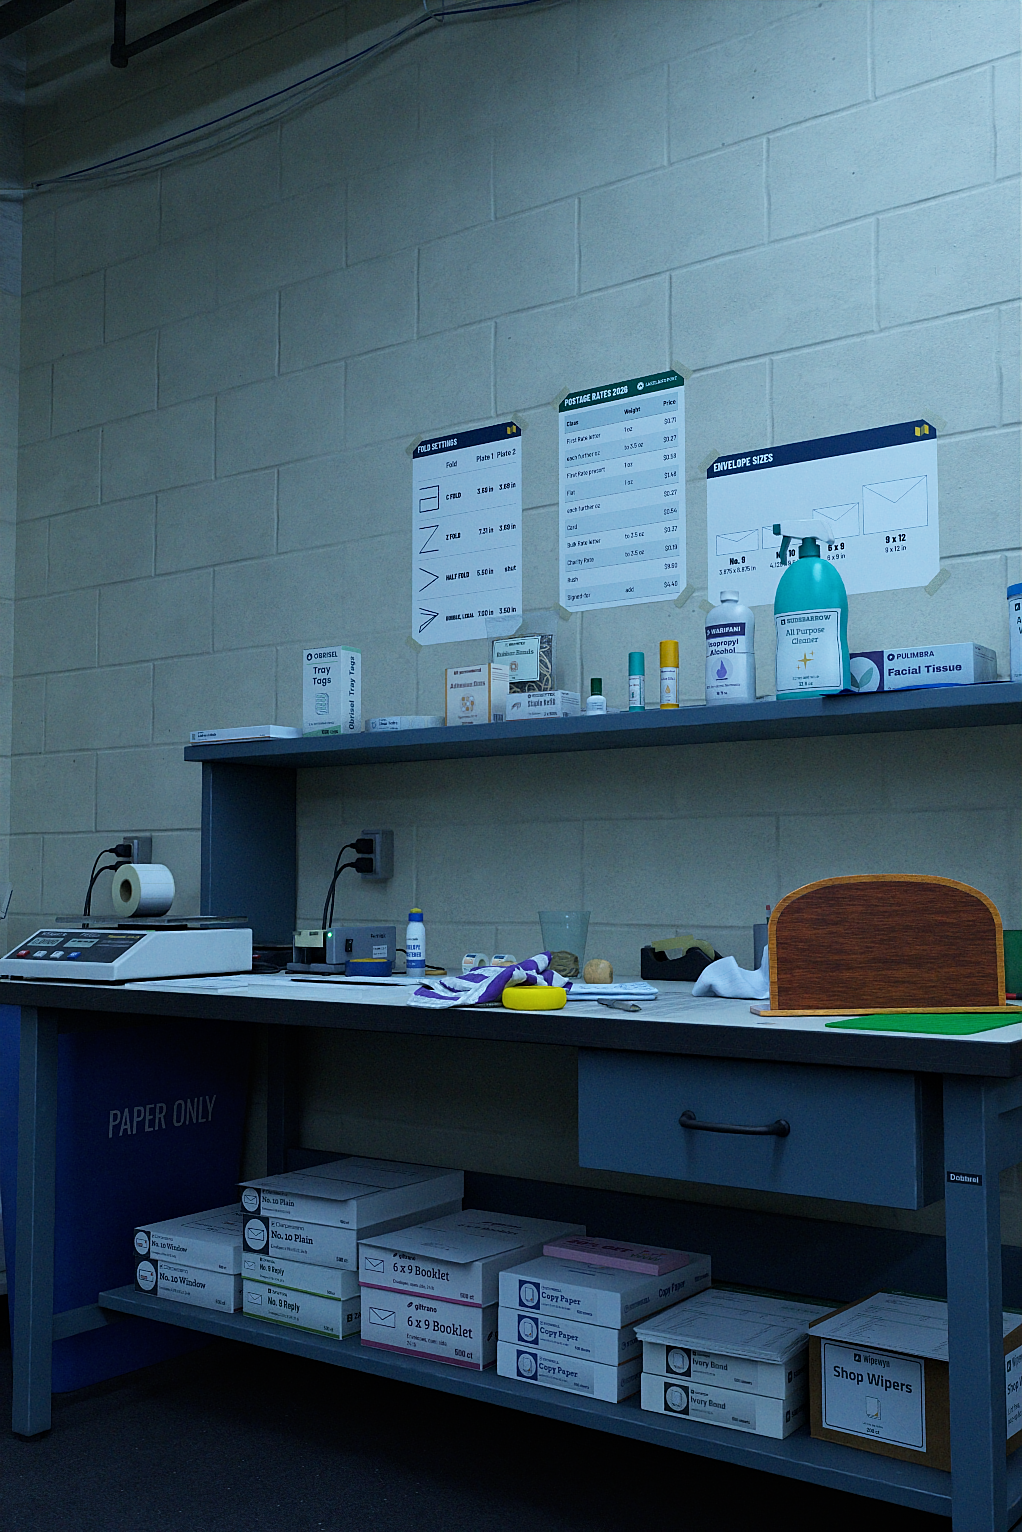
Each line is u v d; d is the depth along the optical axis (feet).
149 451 12.126
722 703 7.989
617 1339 7.221
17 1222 8.857
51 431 12.882
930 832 8.195
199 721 11.609
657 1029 6.256
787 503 8.801
